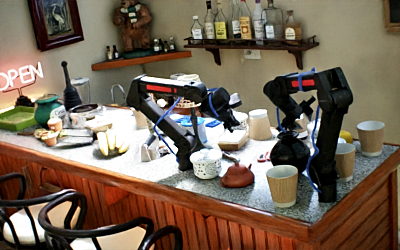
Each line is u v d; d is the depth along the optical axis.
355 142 2.147
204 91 2.015
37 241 2.304
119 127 2.795
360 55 3.044
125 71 4.213
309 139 2.252
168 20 3.983
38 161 2.572
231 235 2.109
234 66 3.700
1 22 3.415
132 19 3.923
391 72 2.949
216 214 1.827
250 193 1.853
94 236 1.891
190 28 3.861
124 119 2.920
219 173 2.029
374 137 1.957
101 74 4.045
